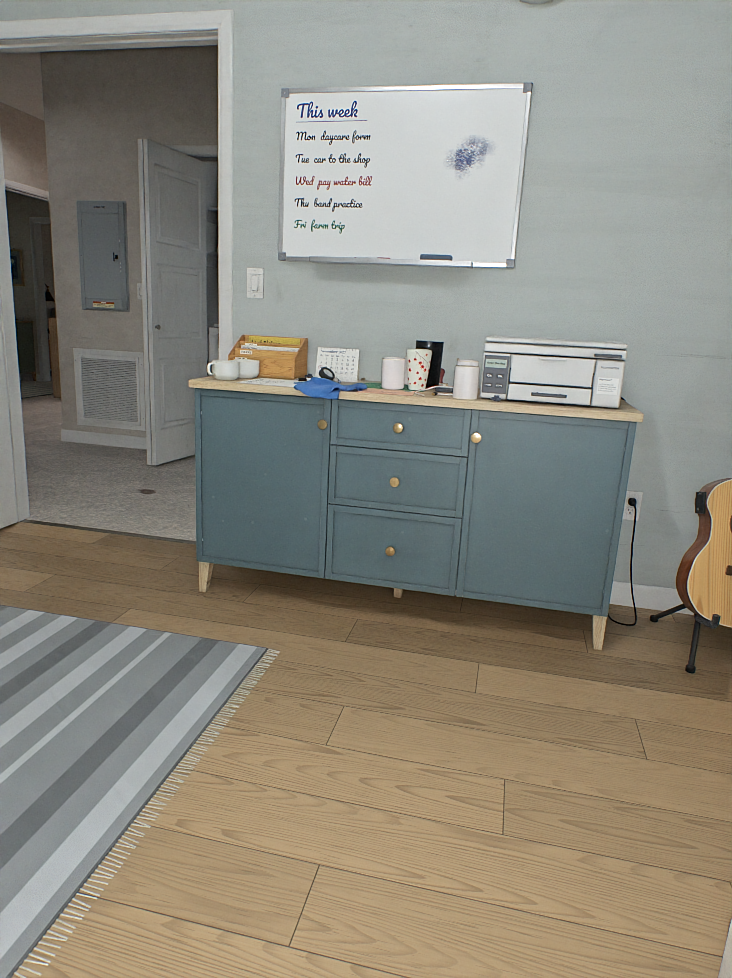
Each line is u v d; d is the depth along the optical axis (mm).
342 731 1702
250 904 1189
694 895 1257
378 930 1152
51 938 1103
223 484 2363
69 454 4697
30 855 1263
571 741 1710
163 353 4338
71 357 4977
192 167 4363
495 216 2370
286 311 2632
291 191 2510
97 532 3106
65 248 4789
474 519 2185
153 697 1798
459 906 1207
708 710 1884
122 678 1882
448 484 2178
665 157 2221
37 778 1469
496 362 2099
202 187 4490
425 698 1871
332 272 2556
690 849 1370
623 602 2577
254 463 2317
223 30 2432
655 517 2492
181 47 4290
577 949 1135
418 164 2388
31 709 1717
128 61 4386
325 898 1210
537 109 2274
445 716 1790
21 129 6113
